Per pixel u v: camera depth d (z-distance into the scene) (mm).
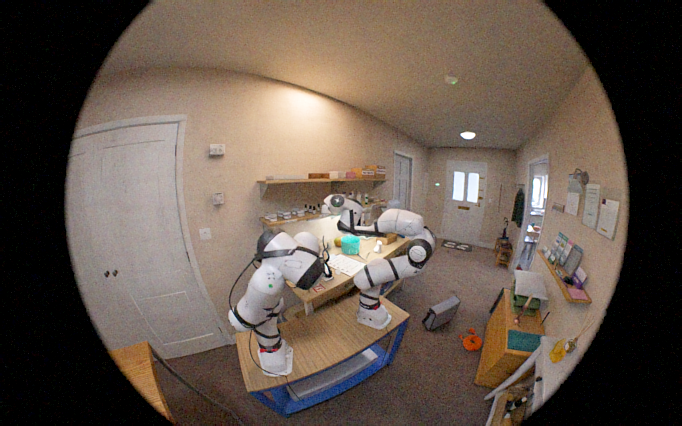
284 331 708
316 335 710
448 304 1320
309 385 634
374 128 2197
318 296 899
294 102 1294
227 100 876
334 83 1283
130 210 450
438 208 4039
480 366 638
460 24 382
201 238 881
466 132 2209
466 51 577
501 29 264
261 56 759
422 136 3031
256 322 422
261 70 931
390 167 2621
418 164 3579
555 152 749
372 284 727
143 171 514
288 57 836
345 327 782
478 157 3124
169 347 485
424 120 2103
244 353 492
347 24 559
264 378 387
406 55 800
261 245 411
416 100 1509
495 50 442
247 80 938
